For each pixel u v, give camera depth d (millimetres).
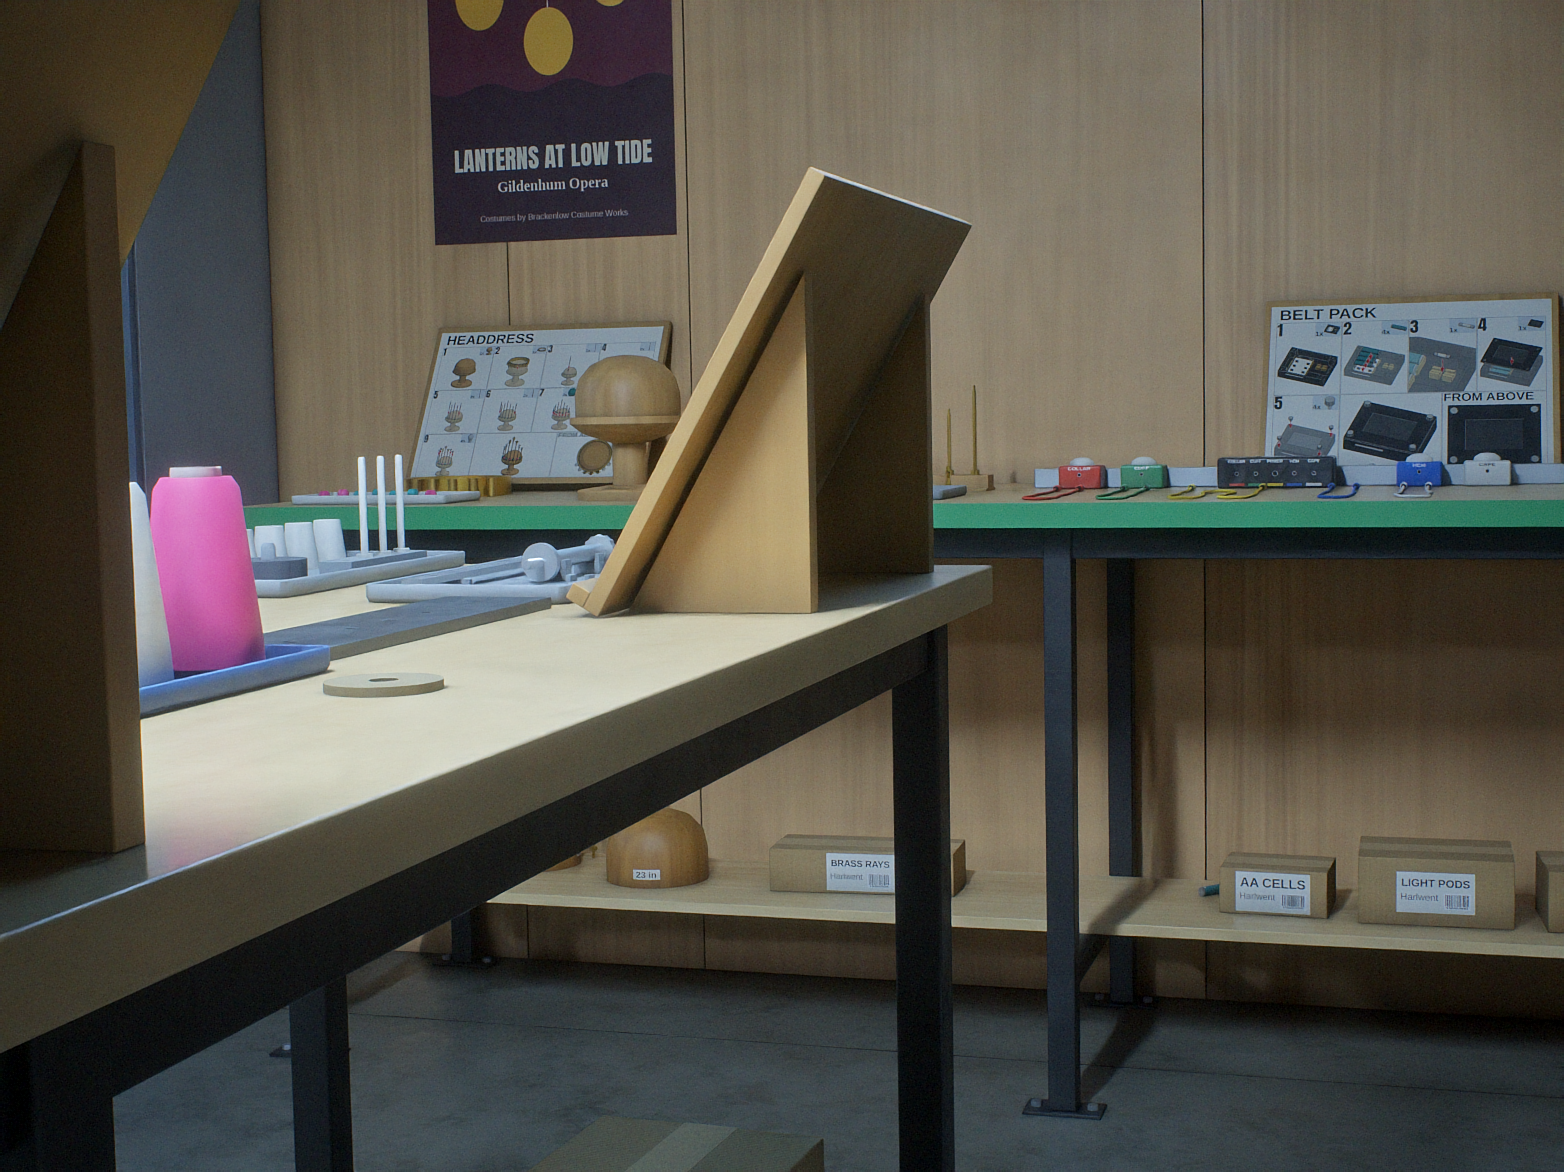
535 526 3164
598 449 3720
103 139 700
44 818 706
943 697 1809
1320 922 3251
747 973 3869
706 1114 3104
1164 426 3581
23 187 677
